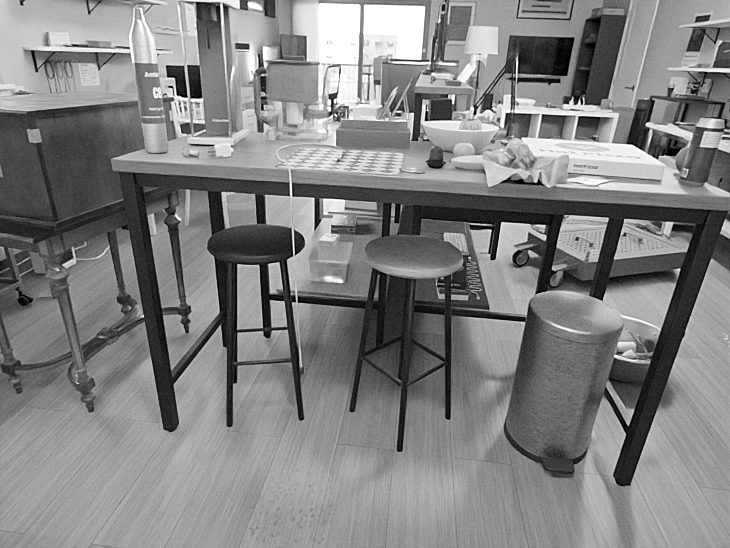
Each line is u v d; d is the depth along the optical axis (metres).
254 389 1.848
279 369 1.971
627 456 1.429
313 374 1.948
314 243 2.640
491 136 1.471
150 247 1.378
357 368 1.668
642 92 5.566
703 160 1.145
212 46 1.472
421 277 1.355
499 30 7.403
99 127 1.498
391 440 1.626
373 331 2.271
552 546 1.288
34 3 2.959
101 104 1.484
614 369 1.934
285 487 1.434
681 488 1.481
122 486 1.417
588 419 1.484
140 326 2.241
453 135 1.432
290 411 1.741
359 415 1.734
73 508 1.344
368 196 1.217
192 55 4.997
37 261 2.672
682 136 3.525
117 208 1.609
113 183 1.585
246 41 6.442
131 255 3.010
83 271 2.771
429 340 2.215
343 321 2.348
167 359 1.531
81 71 3.409
